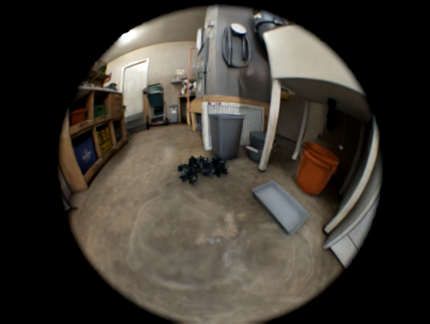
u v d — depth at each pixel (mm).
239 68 642
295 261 162
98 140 521
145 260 164
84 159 302
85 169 315
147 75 1645
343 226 114
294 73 206
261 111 906
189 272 170
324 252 132
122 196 371
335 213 256
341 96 112
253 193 428
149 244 220
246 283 140
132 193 404
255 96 855
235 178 550
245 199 426
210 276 166
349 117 222
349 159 312
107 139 701
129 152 879
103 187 383
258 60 619
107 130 683
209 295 108
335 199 332
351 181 252
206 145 839
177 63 1811
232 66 597
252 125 932
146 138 1327
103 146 625
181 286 123
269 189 468
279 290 89
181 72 2055
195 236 281
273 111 407
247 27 287
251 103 874
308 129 652
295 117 744
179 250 229
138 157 761
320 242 179
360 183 83
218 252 237
